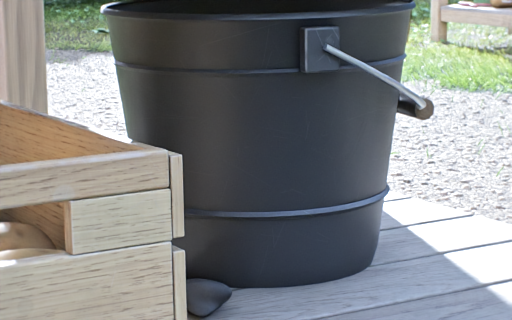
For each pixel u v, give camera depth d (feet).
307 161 3.154
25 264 2.546
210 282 3.006
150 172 2.650
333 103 3.137
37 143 3.280
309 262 3.235
